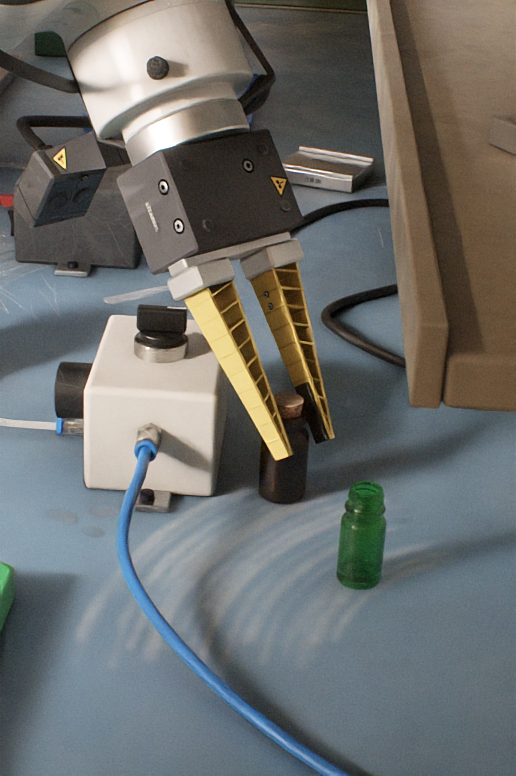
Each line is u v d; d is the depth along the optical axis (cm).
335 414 89.1
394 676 65.9
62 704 62.9
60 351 95.3
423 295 29.4
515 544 76.6
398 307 104.7
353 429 87.5
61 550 74.0
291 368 79.3
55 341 96.7
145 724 62.0
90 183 86.9
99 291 104.7
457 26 56.1
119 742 60.9
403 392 92.3
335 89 159.4
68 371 83.6
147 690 64.2
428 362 28.5
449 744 61.7
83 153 83.0
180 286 75.8
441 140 41.6
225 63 75.4
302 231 117.9
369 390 92.3
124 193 77.0
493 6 60.2
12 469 81.2
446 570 74.1
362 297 104.9
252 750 60.9
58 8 73.9
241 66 76.4
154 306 80.3
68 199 86.8
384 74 46.2
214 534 76.1
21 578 71.5
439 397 28.8
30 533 75.3
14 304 101.9
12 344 95.9
